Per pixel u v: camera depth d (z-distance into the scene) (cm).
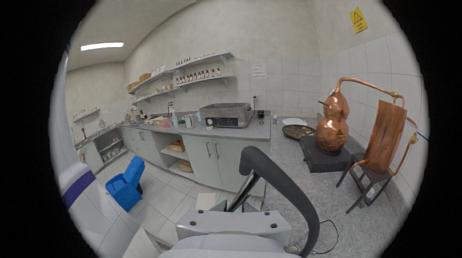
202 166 113.5
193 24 108.7
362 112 38.2
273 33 93.9
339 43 44.8
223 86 136.1
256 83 123.7
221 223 7.4
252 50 109.7
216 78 122.6
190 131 99.3
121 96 205.2
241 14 90.9
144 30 108.9
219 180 114.6
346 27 27.2
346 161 32.7
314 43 83.4
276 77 114.5
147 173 148.2
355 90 42.8
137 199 85.6
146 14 67.6
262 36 99.1
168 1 64.2
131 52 159.8
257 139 79.3
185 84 135.9
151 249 11.8
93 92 97.2
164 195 112.0
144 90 184.8
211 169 110.9
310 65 96.3
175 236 61.3
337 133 35.1
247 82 126.2
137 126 135.6
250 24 95.4
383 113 10.4
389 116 8.2
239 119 94.8
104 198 6.7
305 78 104.3
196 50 125.7
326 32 55.8
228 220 8.1
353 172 29.9
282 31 89.6
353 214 14.3
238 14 91.7
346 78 28.4
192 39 119.7
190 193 122.7
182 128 109.4
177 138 177.6
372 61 19.4
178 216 86.5
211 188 133.5
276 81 116.2
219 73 118.9
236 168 99.9
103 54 75.0
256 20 91.1
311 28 75.4
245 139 82.0
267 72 115.2
